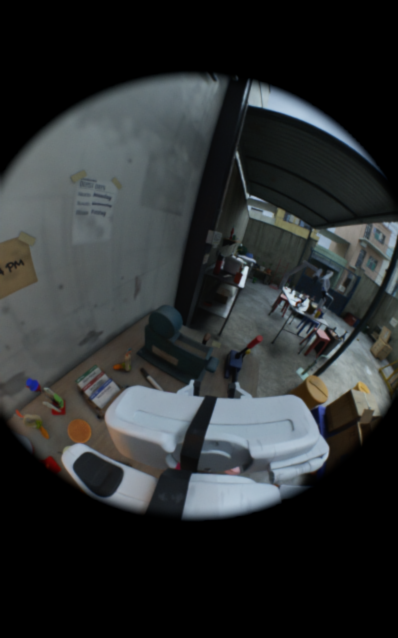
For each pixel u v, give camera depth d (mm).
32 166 86
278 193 1903
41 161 97
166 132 319
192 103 263
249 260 3474
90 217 305
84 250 339
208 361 498
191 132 410
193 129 404
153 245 650
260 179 1780
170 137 352
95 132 149
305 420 66
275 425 74
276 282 5178
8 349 154
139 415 91
